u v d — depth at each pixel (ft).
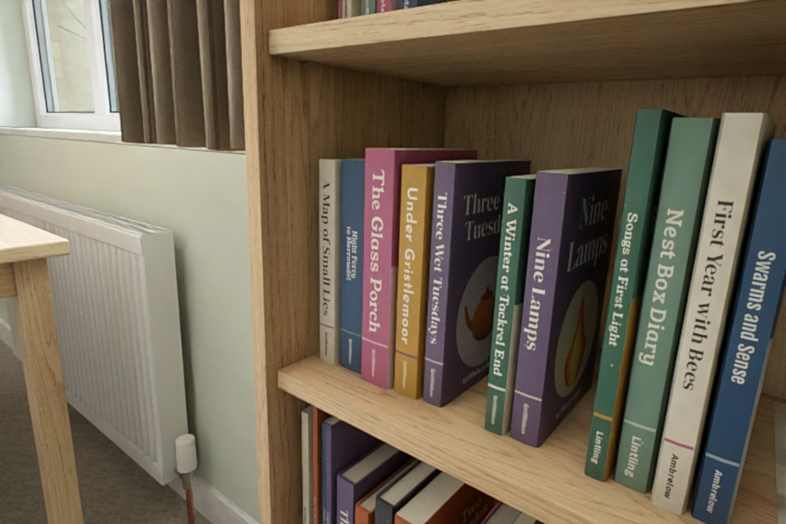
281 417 1.552
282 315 1.481
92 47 5.267
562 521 0.984
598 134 1.630
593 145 1.645
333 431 1.490
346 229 1.420
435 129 1.935
